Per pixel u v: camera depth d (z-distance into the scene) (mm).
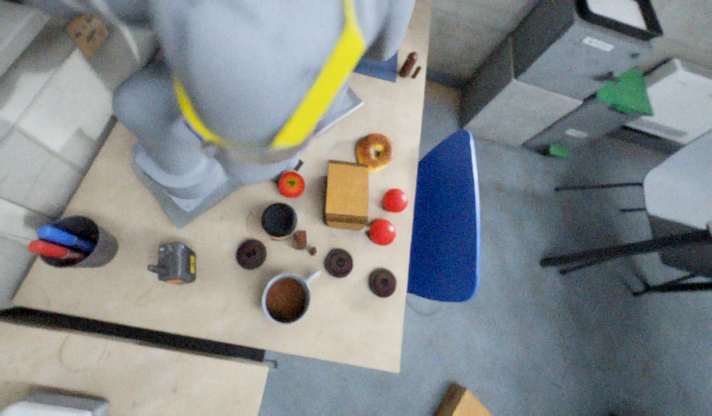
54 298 531
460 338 1374
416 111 862
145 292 562
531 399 1340
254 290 602
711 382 1558
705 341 1643
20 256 538
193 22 110
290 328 591
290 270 630
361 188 651
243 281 604
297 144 188
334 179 646
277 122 151
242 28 110
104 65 621
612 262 1707
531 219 1700
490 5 1444
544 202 1764
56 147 556
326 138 766
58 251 472
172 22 114
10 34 396
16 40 402
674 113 1692
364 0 151
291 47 120
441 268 769
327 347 592
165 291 570
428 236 862
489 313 1446
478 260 663
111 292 551
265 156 184
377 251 685
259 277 613
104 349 488
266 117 142
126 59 681
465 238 719
